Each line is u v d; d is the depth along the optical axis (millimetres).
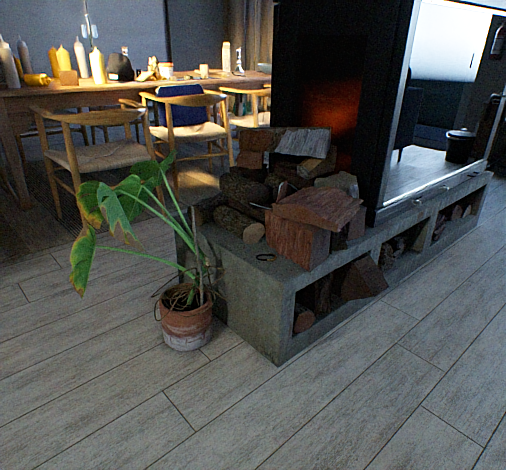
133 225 2400
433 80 1497
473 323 1625
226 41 5764
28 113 2364
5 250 2079
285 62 1662
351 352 1456
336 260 1386
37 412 1194
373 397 1273
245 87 3416
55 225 2362
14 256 2019
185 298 1386
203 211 1534
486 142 2191
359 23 1360
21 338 1484
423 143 1639
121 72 2767
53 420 1170
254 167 1617
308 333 1443
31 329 1530
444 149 1816
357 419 1197
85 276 1260
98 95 2601
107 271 1922
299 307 1389
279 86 1730
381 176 1484
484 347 1496
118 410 1207
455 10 1417
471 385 1327
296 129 1447
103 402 1232
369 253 1567
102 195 1149
